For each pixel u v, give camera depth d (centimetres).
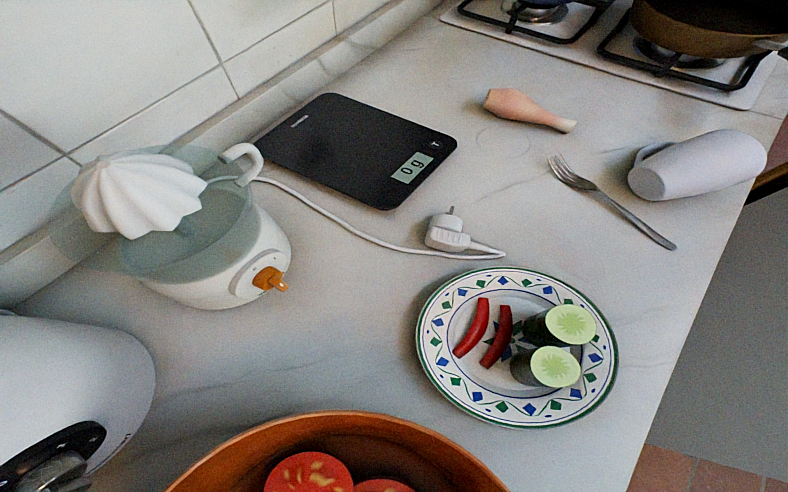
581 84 58.4
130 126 38.8
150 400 33.6
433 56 61.7
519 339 37.7
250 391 35.5
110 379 29.5
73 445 26.2
